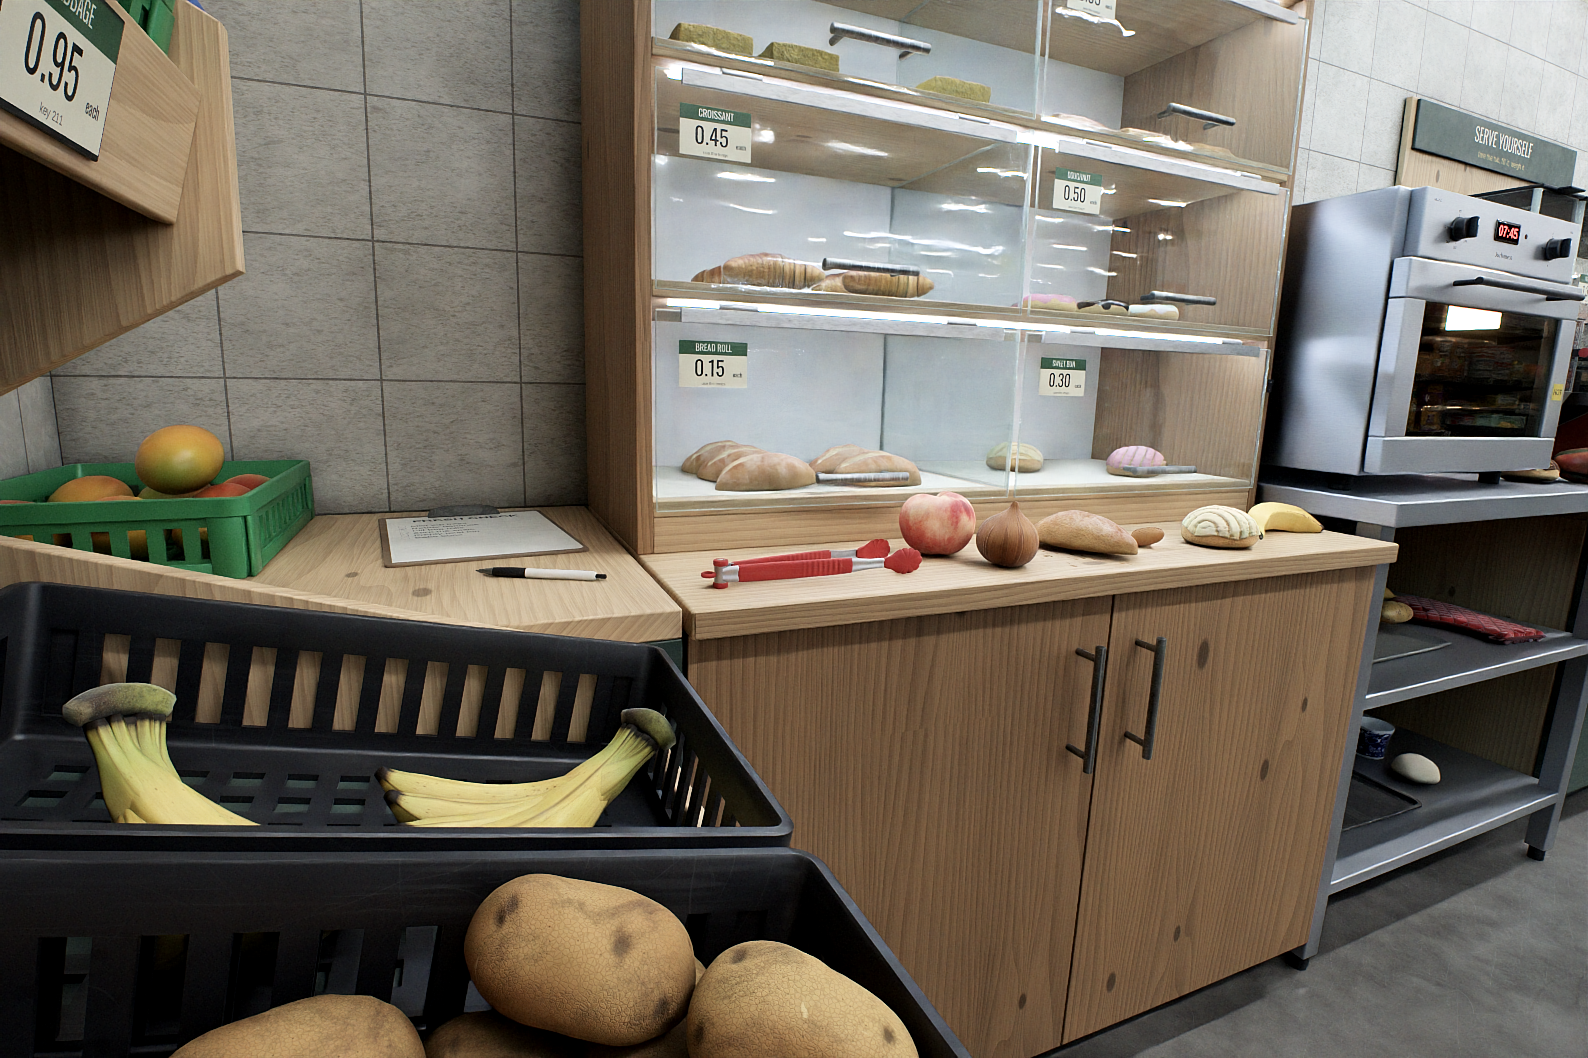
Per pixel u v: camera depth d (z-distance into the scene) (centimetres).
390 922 31.1
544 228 119.7
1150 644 97.5
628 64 86.2
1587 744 180.2
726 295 92.6
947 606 83.2
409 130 110.3
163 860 27.6
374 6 105.8
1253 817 116.8
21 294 48.1
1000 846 96.5
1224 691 108.4
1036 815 98.0
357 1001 28.2
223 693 56.8
